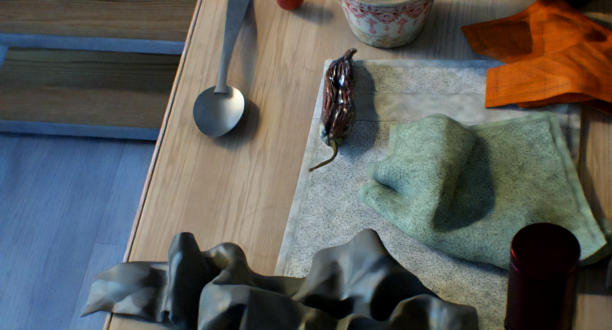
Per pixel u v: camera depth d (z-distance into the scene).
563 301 0.708
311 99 1.245
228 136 1.217
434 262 1.107
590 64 1.229
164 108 2.537
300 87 1.256
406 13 1.248
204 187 1.176
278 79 1.264
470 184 1.151
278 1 1.312
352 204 1.152
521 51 1.267
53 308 2.316
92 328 2.285
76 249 2.402
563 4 1.295
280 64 1.278
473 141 1.180
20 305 2.322
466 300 1.081
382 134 1.207
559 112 1.218
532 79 1.233
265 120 1.229
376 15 1.248
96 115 2.530
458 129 1.182
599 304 1.079
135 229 1.147
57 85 2.588
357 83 1.251
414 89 1.244
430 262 1.107
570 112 1.217
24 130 2.564
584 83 1.212
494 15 1.315
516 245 0.704
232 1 1.334
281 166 1.190
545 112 1.205
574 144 1.191
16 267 2.379
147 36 2.395
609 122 1.214
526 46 1.279
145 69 2.610
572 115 1.215
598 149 1.192
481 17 1.314
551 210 1.125
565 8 1.293
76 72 2.611
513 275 0.707
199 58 1.287
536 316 0.713
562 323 0.720
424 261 1.108
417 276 1.098
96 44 2.412
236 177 1.183
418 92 1.241
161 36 2.392
